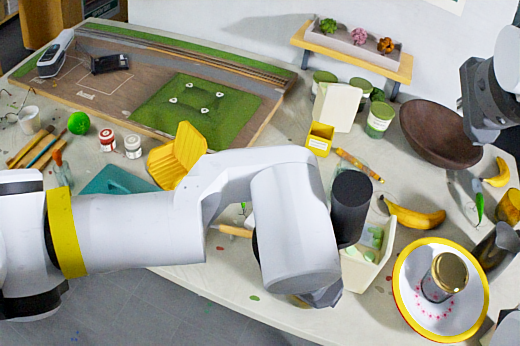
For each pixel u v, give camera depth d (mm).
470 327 529
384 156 868
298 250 285
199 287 602
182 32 1189
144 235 293
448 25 826
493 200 813
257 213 323
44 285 273
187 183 312
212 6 1081
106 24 1218
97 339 1230
